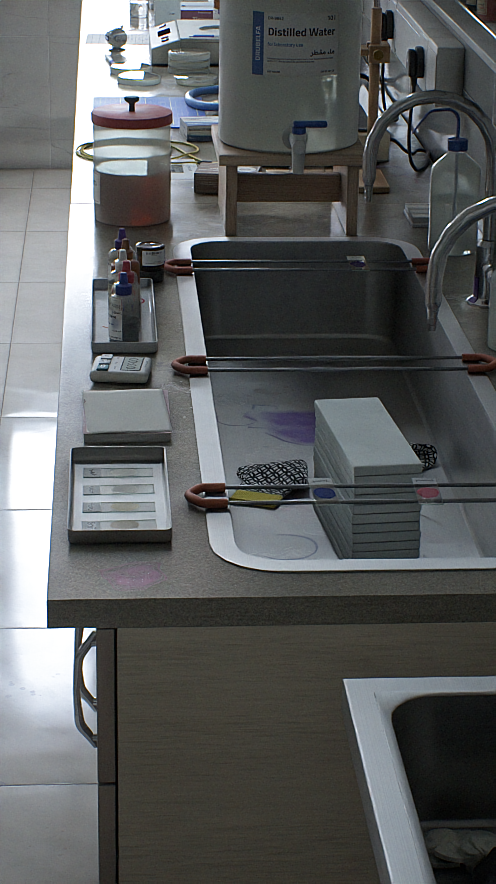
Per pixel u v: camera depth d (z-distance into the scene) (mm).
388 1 3998
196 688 2014
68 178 7510
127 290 2680
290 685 2020
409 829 1668
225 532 2124
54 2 7451
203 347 2701
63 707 3696
